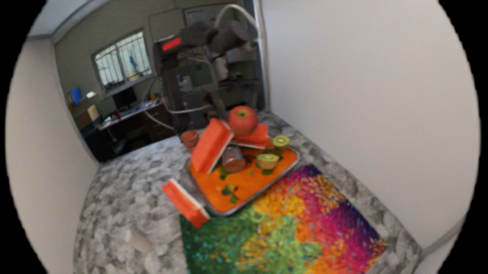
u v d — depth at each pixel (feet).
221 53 0.951
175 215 1.169
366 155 1.026
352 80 0.961
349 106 1.092
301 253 0.773
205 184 1.286
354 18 0.643
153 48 1.278
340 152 1.360
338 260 0.633
